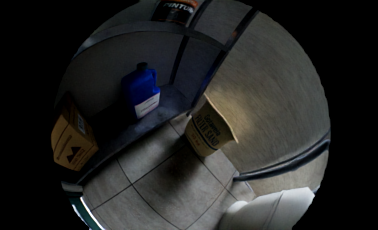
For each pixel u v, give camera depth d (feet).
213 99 1.678
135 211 0.938
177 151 1.841
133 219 0.810
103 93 0.980
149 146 1.676
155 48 1.043
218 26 0.635
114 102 1.373
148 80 0.958
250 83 1.010
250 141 1.497
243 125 1.474
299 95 0.430
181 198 1.401
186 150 1.929
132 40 0.597
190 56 1.419
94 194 0.633
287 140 0.856
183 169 1.709
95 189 0.717
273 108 0.908
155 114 1.615
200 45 1.123
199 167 1.845
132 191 1.135
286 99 0.663
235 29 0.489
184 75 1.833
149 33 0.658
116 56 0.651
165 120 1.634
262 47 0.496
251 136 1.437
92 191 0.637
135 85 0.844
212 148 1.485
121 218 0.690
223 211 1.455
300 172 0.594
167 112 1.734
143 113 1.394
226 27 0.581
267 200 0.812
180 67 1.765
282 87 0.636
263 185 1.574
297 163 0.554
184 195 1.451
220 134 1.336
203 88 1.569
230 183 1.889
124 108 1.414
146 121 1.482
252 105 1.172
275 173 0.947
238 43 0.709
